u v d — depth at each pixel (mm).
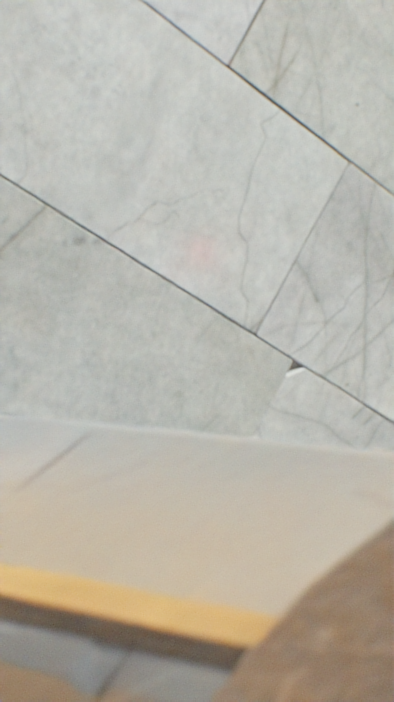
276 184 1637
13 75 1434
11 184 1465
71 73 1467
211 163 1584
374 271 1747
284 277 1677
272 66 1593
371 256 1739
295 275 1685
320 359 1738
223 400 1678
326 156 1664
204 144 1573
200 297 1622
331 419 1773
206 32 1538
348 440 1797
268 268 1662
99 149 1507
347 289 1732
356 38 1644
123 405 1606
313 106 1636
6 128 1445
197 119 1560
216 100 1566
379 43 1663
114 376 1590
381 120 1693
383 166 1713
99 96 1491
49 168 1482
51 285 1519
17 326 1510
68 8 1447
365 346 1771
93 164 1507
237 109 1583
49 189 1488
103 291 1554
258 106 1597
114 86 1497
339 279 1722
